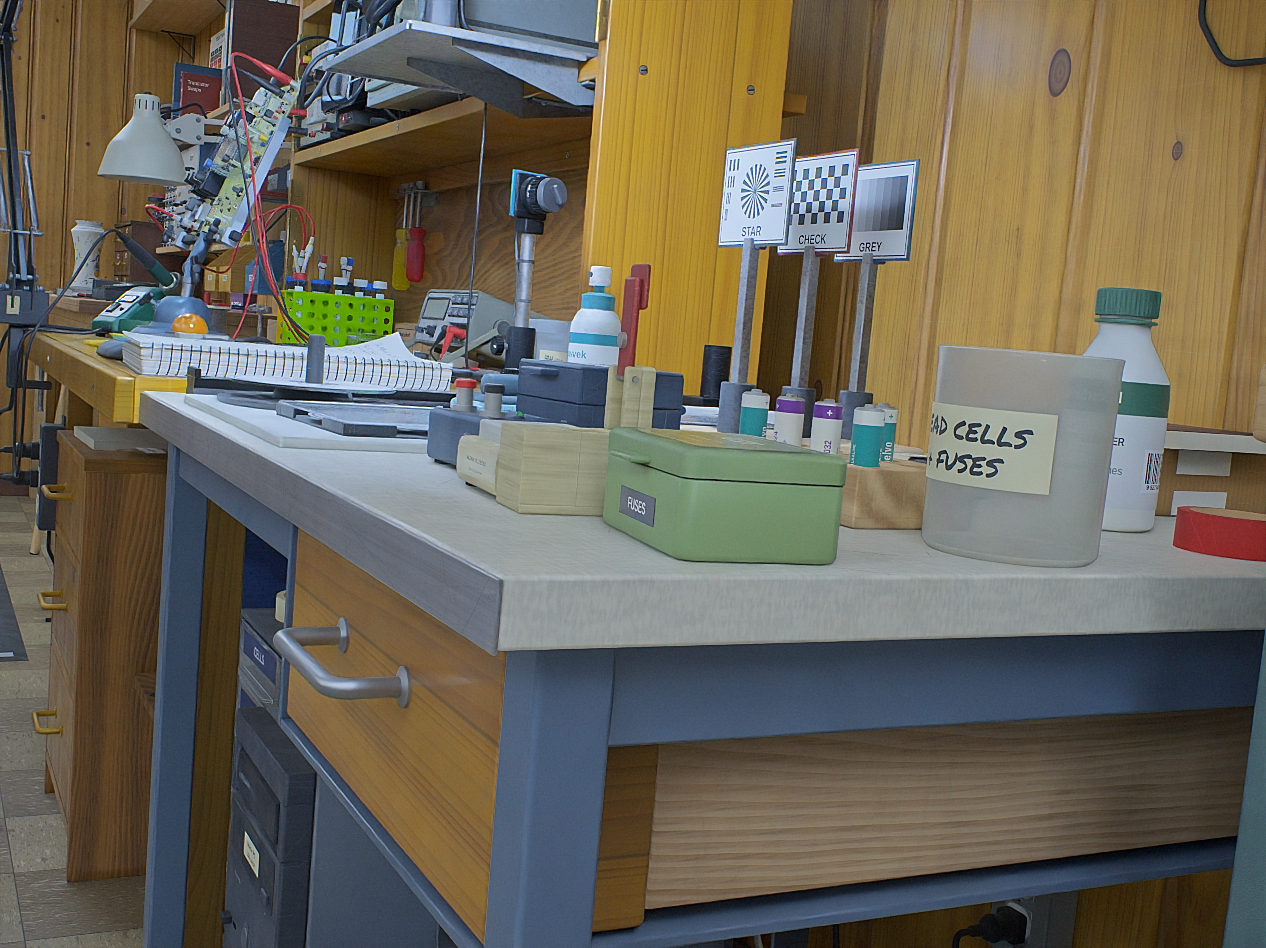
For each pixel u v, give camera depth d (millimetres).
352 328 2357
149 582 1965
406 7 1700
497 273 2052
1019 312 1355
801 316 1021
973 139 1422
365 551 572
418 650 583
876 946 1523
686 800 546
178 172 2435
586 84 1361
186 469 1101
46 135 5387
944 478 583
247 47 3879
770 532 511
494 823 498
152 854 1164
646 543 533
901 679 546
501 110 1592
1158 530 749
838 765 578
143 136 2405
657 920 556
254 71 3895
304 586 753
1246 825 525
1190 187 1178
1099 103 1275
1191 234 1175
